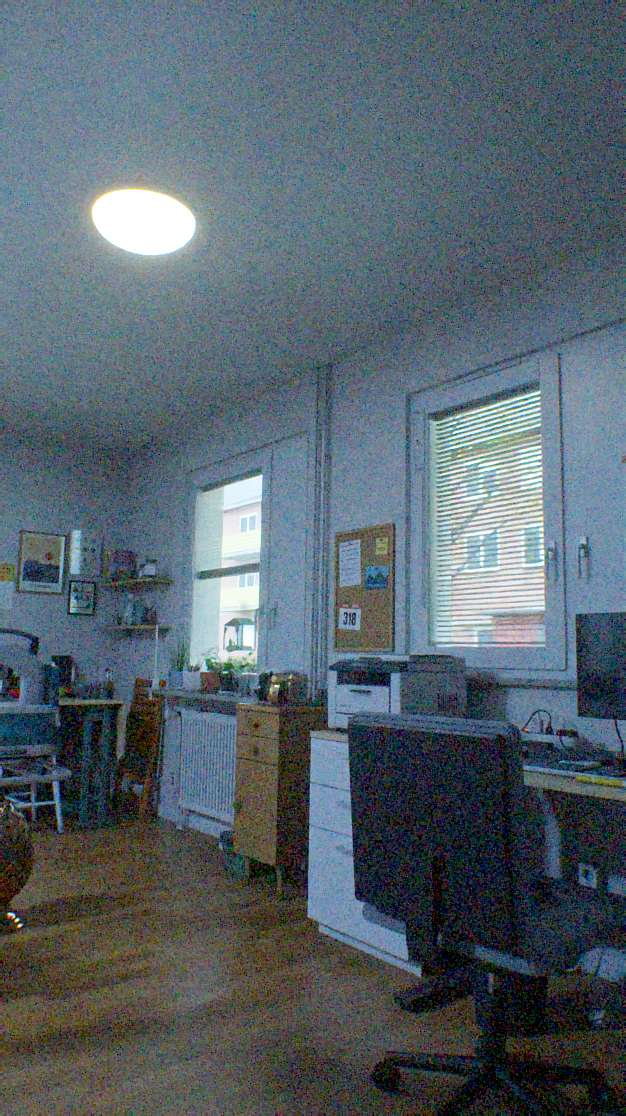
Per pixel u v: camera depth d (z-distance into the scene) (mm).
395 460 3450
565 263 2829
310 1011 2177
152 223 2467
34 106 2069
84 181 2406
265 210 2552
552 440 2823
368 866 1665
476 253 2795
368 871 1664
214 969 2460
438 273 2949
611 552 2594
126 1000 2218
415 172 2333
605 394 2668
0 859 2712
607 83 1943
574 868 2567
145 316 3377
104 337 3609
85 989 2284
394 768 1618
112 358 3865
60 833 4283
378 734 1652
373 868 1654
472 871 1476
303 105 2054
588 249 2746
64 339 3638
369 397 3631
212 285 3082
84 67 1926
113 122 2132
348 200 2486
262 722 3314
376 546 3475
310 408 3991
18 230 2693
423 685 2718
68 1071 1822
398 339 3510
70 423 4974
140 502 5486
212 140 2203
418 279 3000
